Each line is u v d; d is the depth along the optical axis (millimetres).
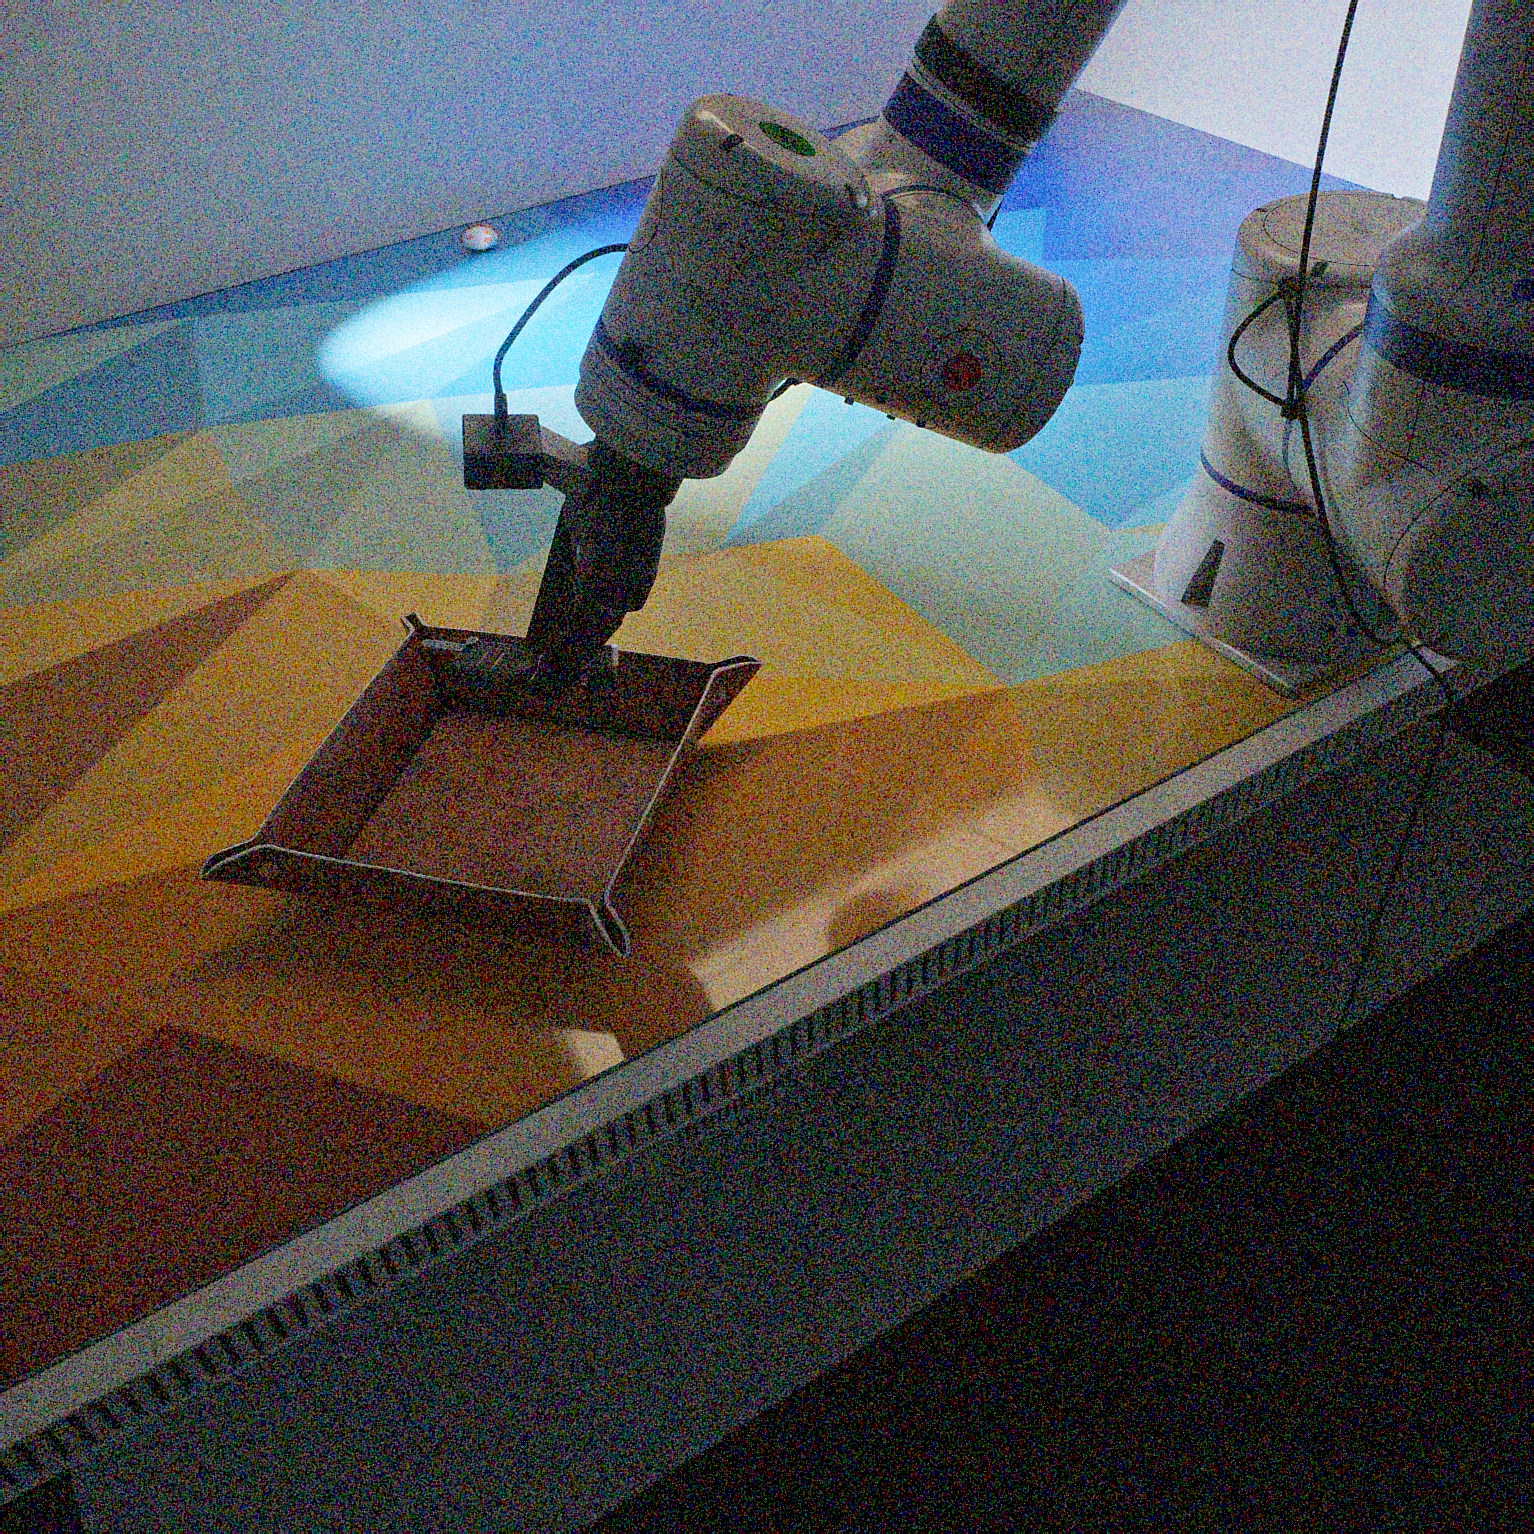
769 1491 1501
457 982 882
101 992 891
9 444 1452
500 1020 857
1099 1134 1526
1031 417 745
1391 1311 1612
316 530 1294
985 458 1327
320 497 1338
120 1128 813
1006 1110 1555
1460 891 1758
